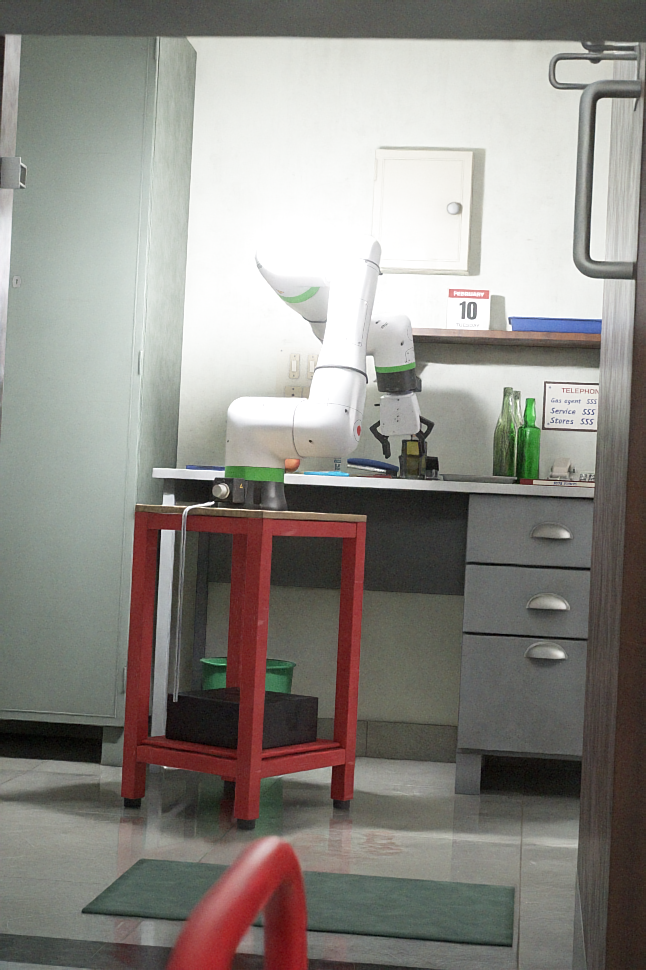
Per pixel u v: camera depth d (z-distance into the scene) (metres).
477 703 4.054
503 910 2.868
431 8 0.529
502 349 4.599
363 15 0.540
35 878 2.961
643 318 1.395
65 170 4.276
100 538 4.243
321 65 4.679
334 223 4.665
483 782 4.268
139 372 4.235
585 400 4.563
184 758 3.590
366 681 4.624
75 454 4.256
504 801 3.998
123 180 4.257
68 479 4.257
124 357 4.246
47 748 4.490
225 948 0.339
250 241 4.693
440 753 4.584
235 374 4.690
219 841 3.363
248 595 3.506
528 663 4.041
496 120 4.615
